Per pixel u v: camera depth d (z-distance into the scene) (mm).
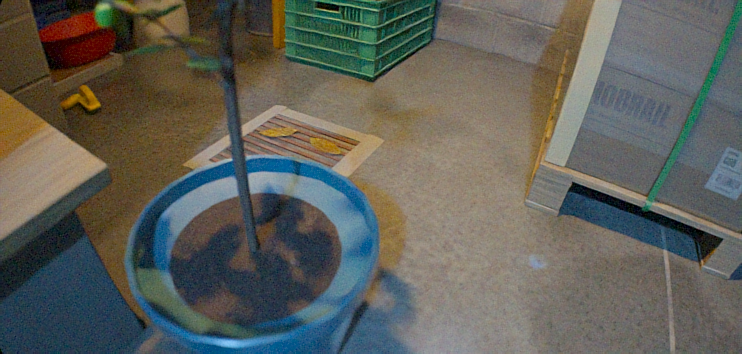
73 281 430
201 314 399
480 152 1127
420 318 675
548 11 1645
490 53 1873
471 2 1790
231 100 360
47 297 394
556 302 717
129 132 1070
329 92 1358
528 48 1782
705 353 608
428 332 653
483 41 1869
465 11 1827
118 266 683
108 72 1429
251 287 436
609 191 821
